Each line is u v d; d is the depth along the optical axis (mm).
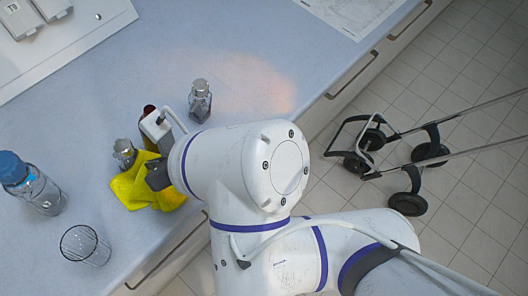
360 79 1323
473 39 2042
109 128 670
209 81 725
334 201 1580
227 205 297
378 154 1691
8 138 657
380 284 252
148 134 399
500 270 1457
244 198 280
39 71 709
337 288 314
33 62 697
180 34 782
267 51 764
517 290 1423
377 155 1688
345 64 752
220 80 727
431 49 2001
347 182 1622
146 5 821
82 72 729
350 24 805
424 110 1811
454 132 1755
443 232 1525
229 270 317
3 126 668
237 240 301
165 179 434
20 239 573
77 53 741
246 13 815
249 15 813
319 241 314
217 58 753
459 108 1821
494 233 1527
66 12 692
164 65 742
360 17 816
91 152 647
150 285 1013
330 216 342
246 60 752
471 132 1756
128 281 737
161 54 755
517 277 1446
